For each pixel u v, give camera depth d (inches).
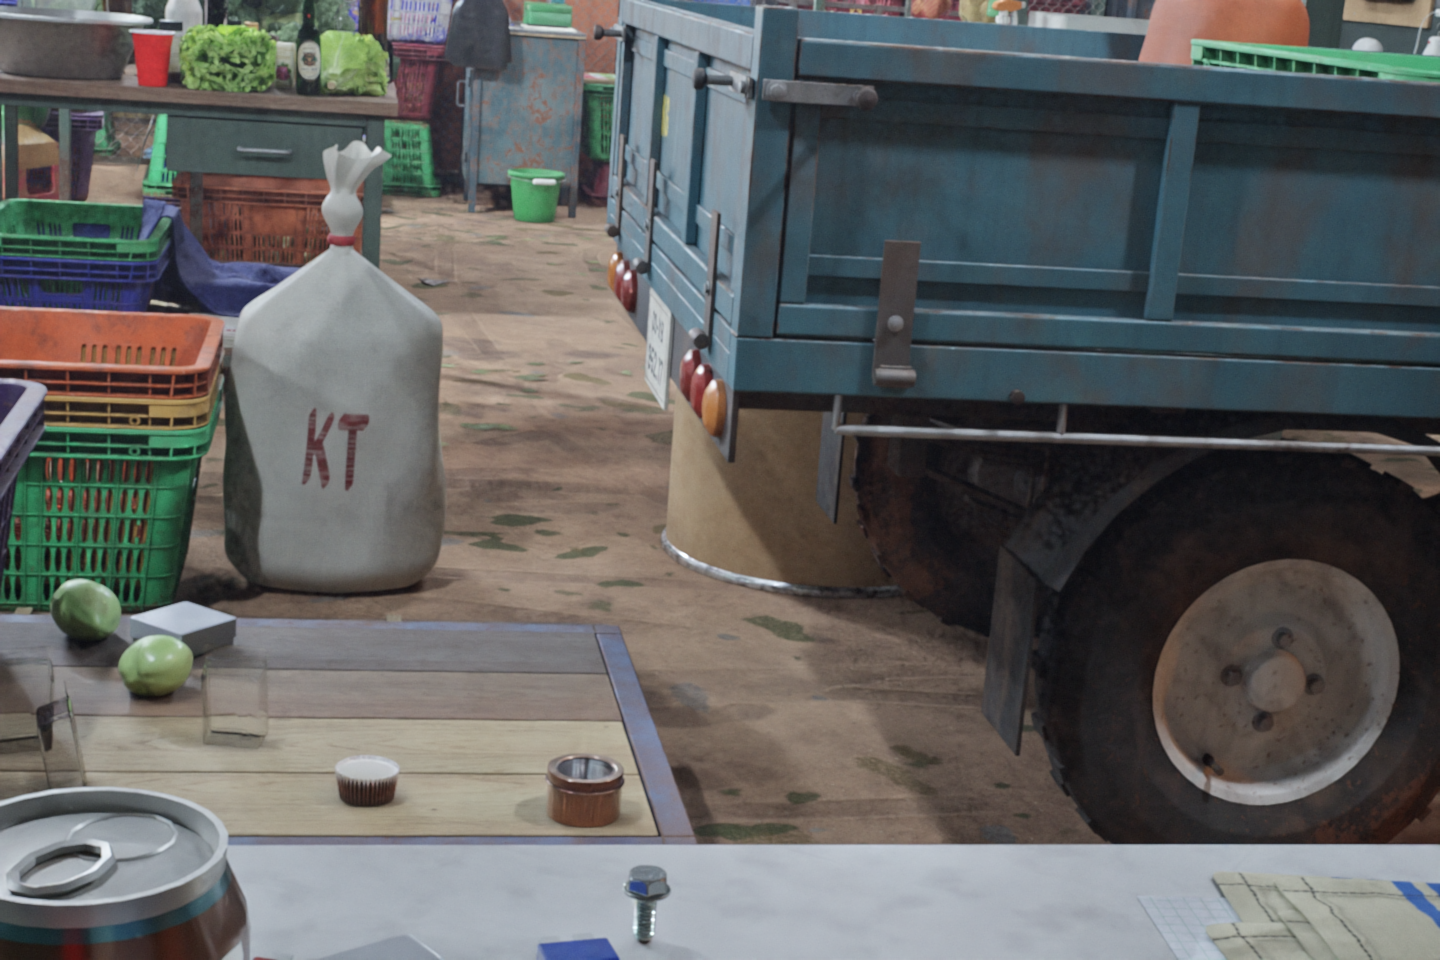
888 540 136.79
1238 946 22.08
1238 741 101.70
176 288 207.41
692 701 123.74
